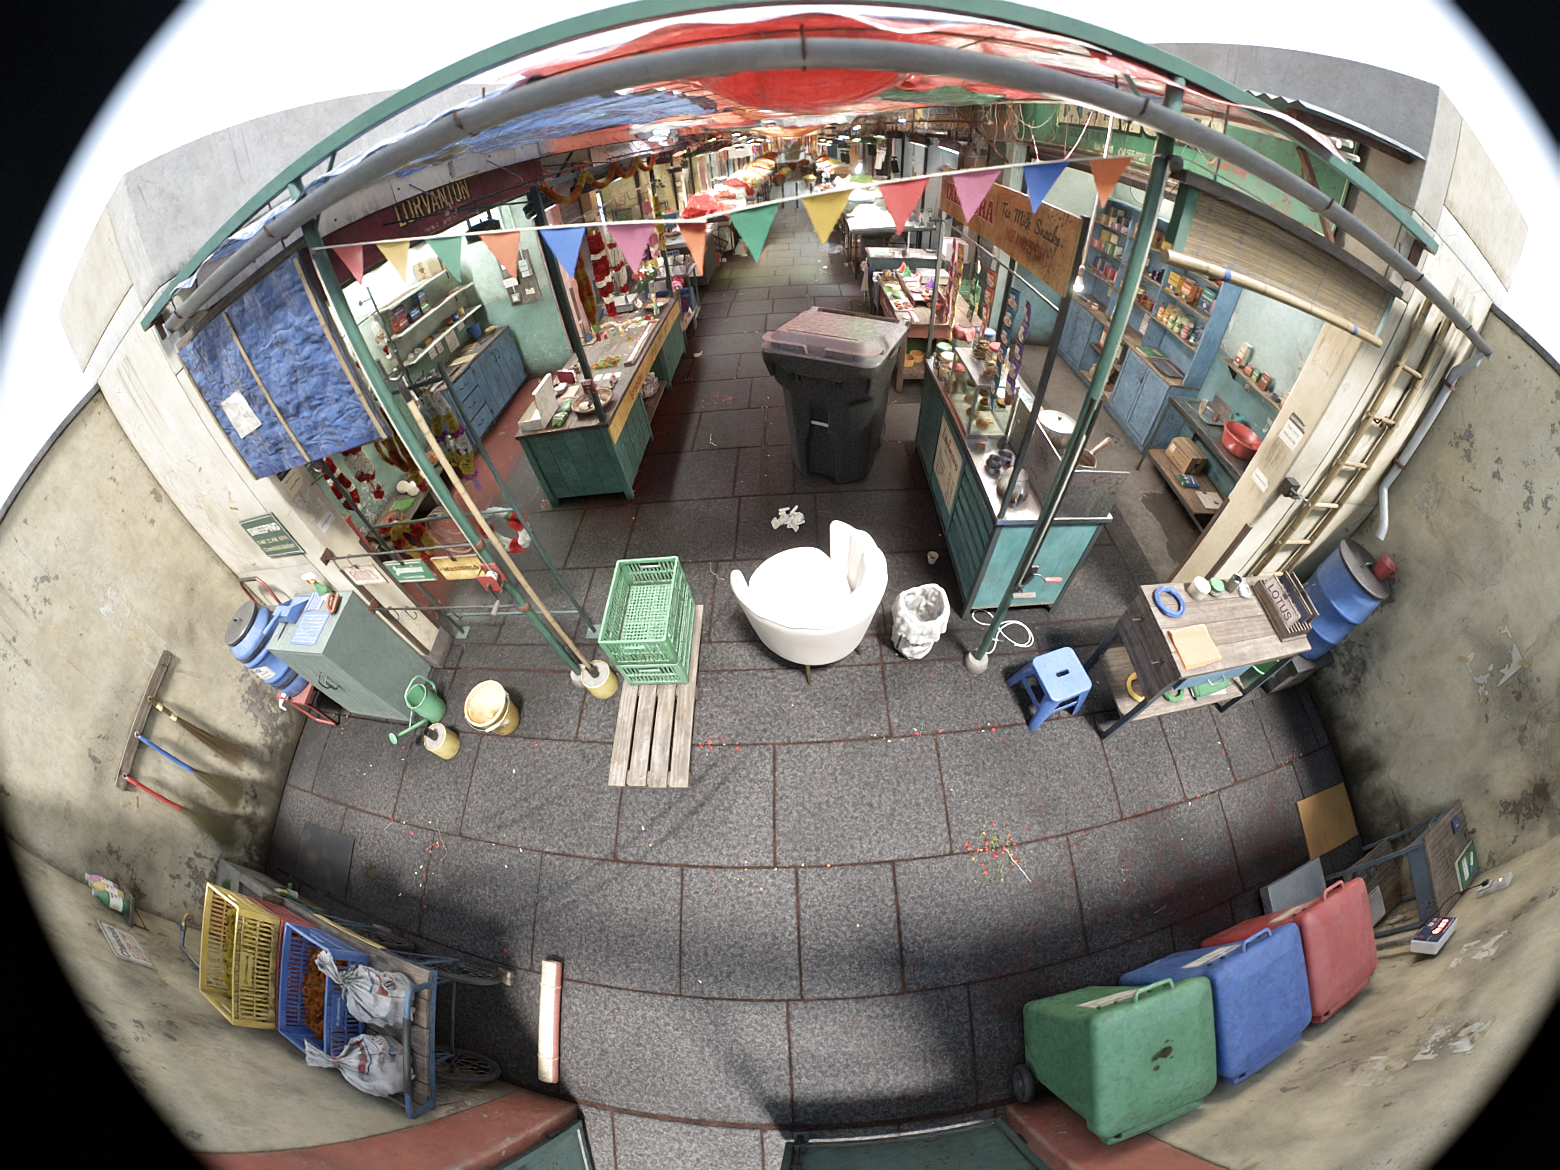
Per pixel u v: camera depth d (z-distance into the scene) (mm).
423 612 2475
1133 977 1383
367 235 1582
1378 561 1614
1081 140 2458
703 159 10313
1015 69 564
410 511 3252
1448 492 1156
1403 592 1535
